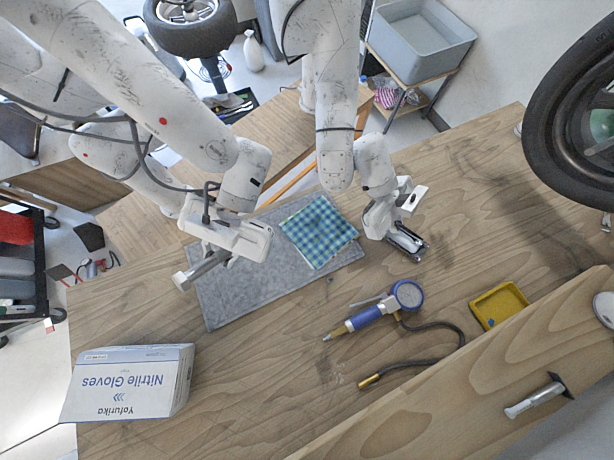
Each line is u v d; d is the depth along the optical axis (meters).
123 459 0.429
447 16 1.426
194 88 2.024
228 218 0.416
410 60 1.324
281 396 0.467
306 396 0.467
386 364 0.489
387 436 0.273
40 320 1.194
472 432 0.275
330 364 0.488
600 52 0.390
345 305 0.533
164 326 0.513
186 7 0.945
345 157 0.403
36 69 0.318
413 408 0.283
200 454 0.432
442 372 0.298
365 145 0.428
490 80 1.377
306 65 0.693
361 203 0.633
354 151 0.448
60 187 1.329
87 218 1.552
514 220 0.618
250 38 1.881
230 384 0.474
